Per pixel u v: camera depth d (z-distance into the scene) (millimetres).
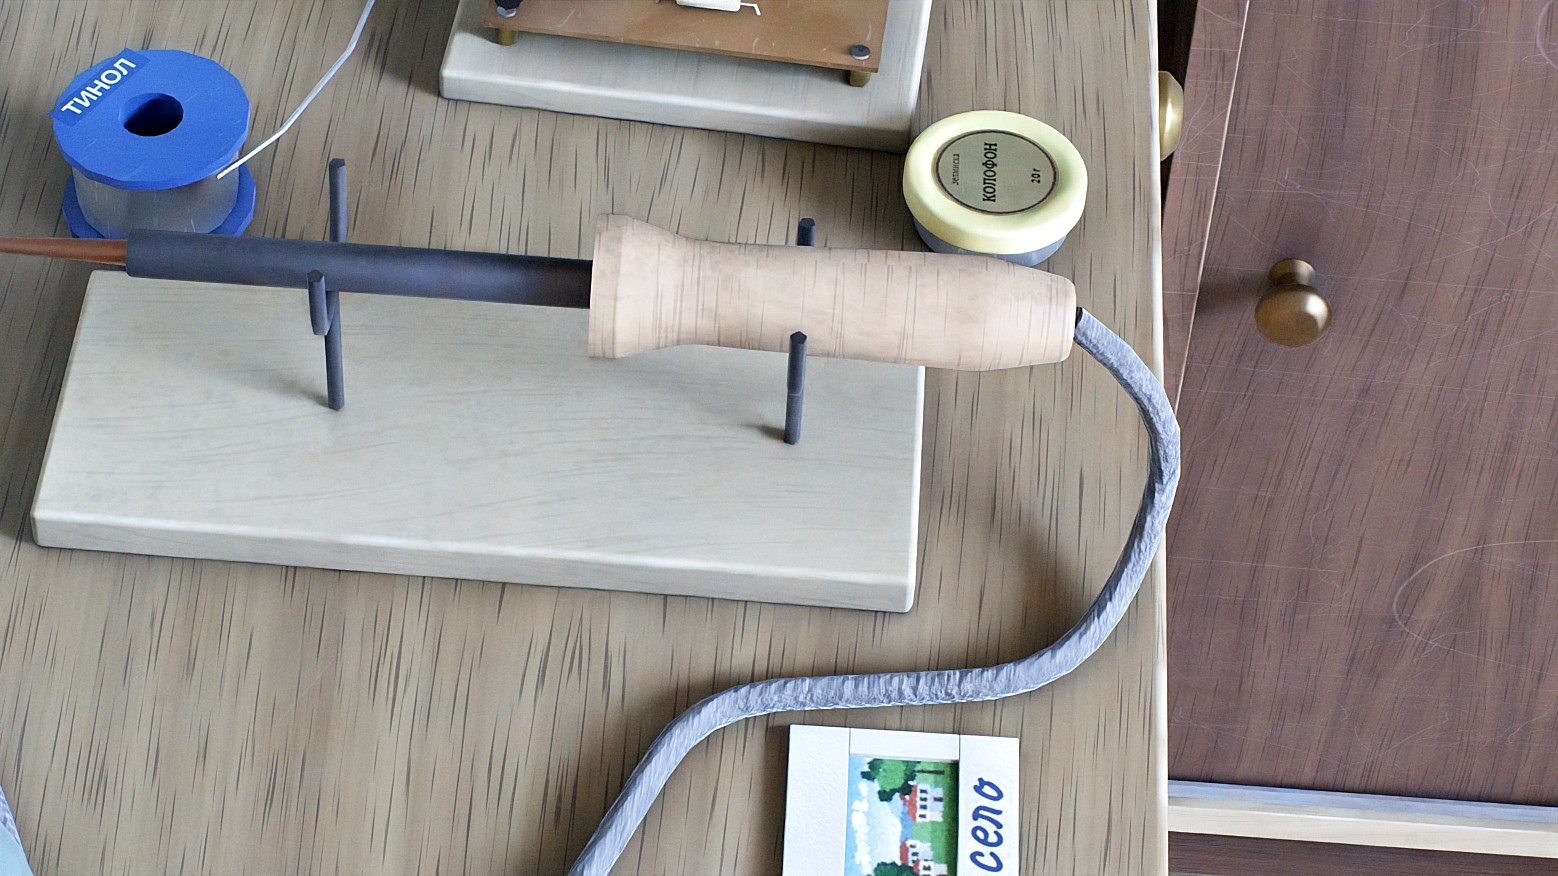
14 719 837
